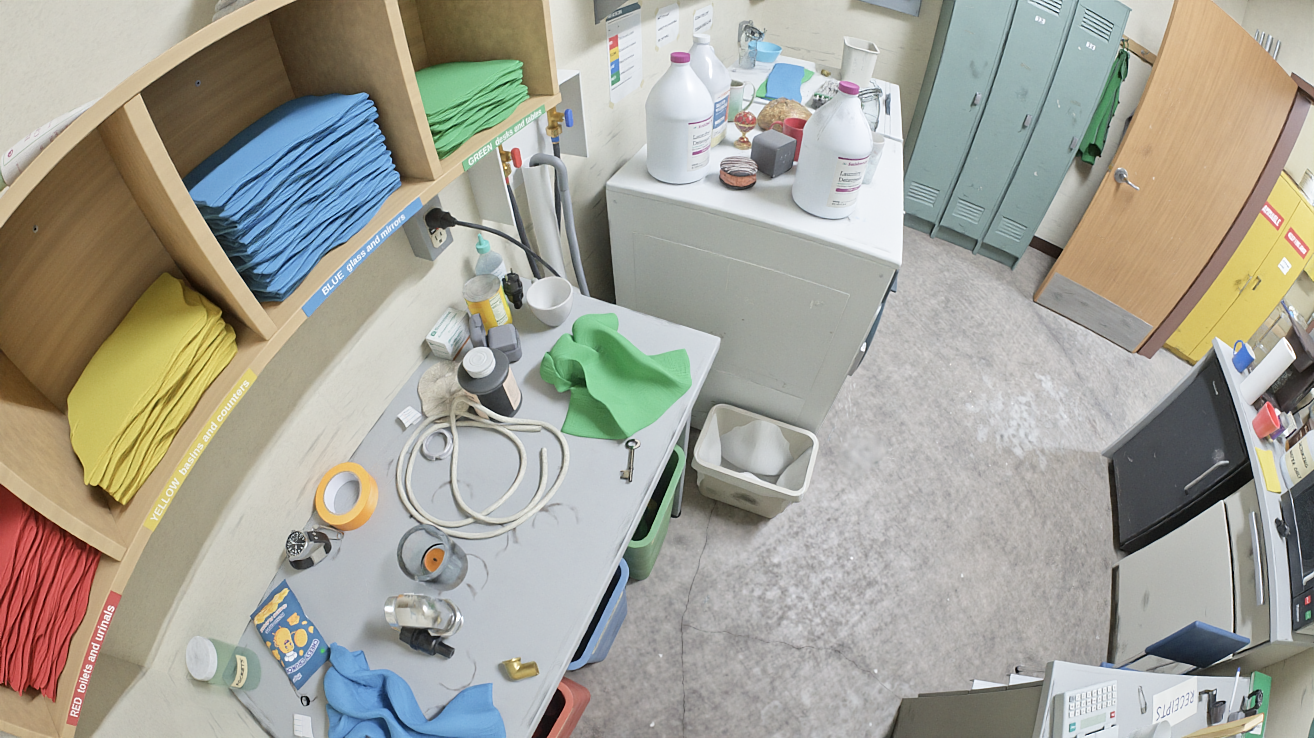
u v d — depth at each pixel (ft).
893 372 6.429
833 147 2.780
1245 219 3.384
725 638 4.411
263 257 1.035
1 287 0.407
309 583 1.962
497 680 1.772
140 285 1.014
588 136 3.830
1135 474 4.422
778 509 4.891
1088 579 4.269
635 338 2.953
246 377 1.000
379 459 2.437
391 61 1.128
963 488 5.289
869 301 3.346
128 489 0.700
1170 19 2.495
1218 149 3.111
